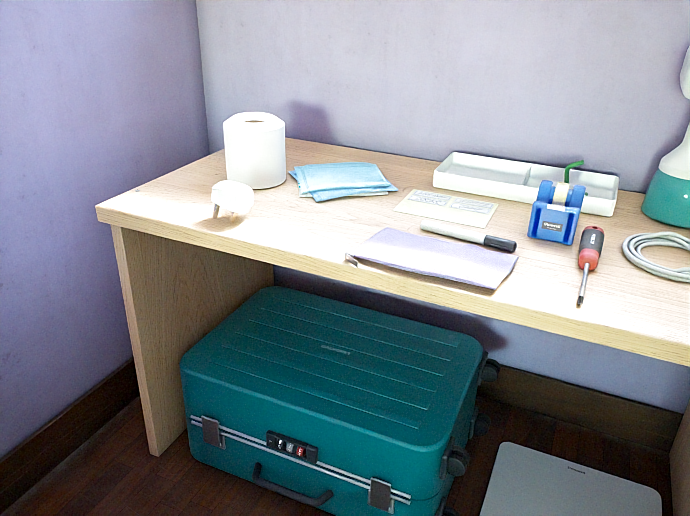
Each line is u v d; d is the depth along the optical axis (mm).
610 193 1038
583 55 1013
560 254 826
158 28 1183
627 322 676
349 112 1230
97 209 930
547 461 1183
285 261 820
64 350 1136
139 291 1030
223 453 1134
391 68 1156
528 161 1124
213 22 1272
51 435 1138
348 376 1076
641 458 1232
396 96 1175
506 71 1073
